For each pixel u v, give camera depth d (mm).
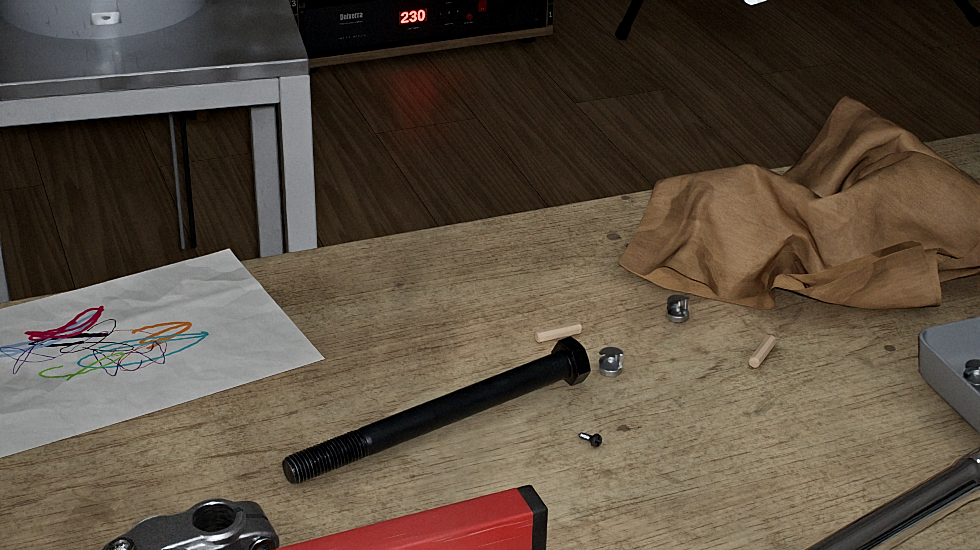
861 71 3163
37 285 2468
